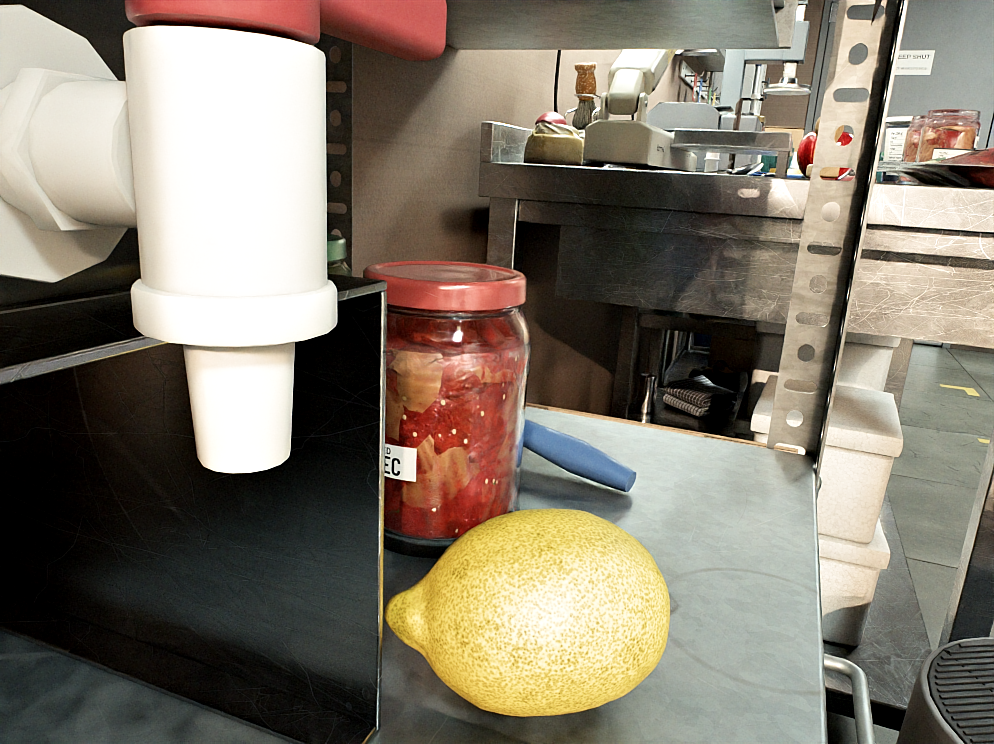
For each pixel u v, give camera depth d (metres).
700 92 2.522
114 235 0.118
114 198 0.092
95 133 0.089
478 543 0.256
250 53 0.081
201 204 0.083
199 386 0.095
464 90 0.942
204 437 0.098
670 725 0.268
